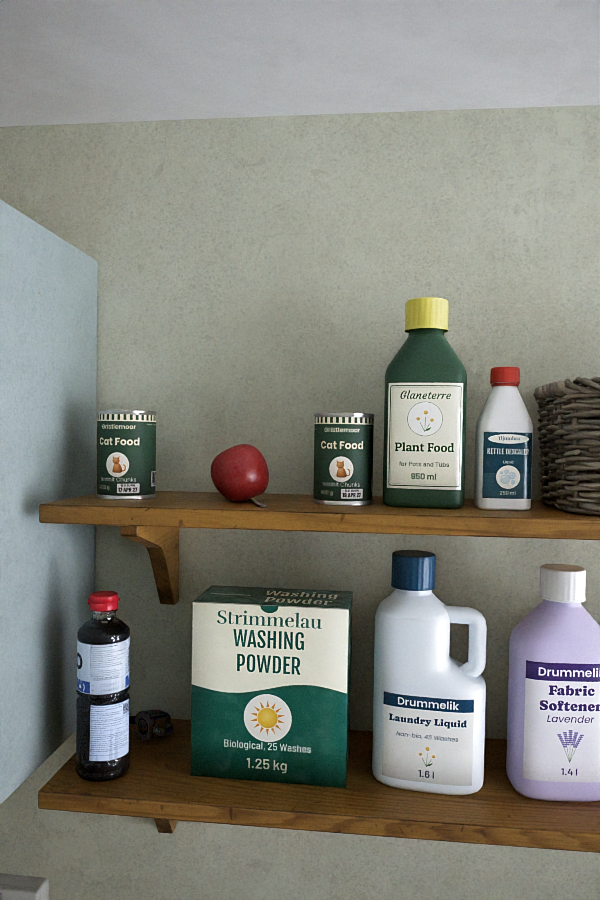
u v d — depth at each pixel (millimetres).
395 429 792
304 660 797
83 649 796
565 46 771
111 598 809
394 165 936
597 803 768
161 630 987
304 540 961
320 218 948
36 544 817
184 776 816
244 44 778
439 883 951
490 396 790
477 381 930
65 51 797
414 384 785
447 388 780
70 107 935
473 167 924
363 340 946
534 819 734
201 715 815
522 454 775
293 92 886
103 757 794
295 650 798
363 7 707
